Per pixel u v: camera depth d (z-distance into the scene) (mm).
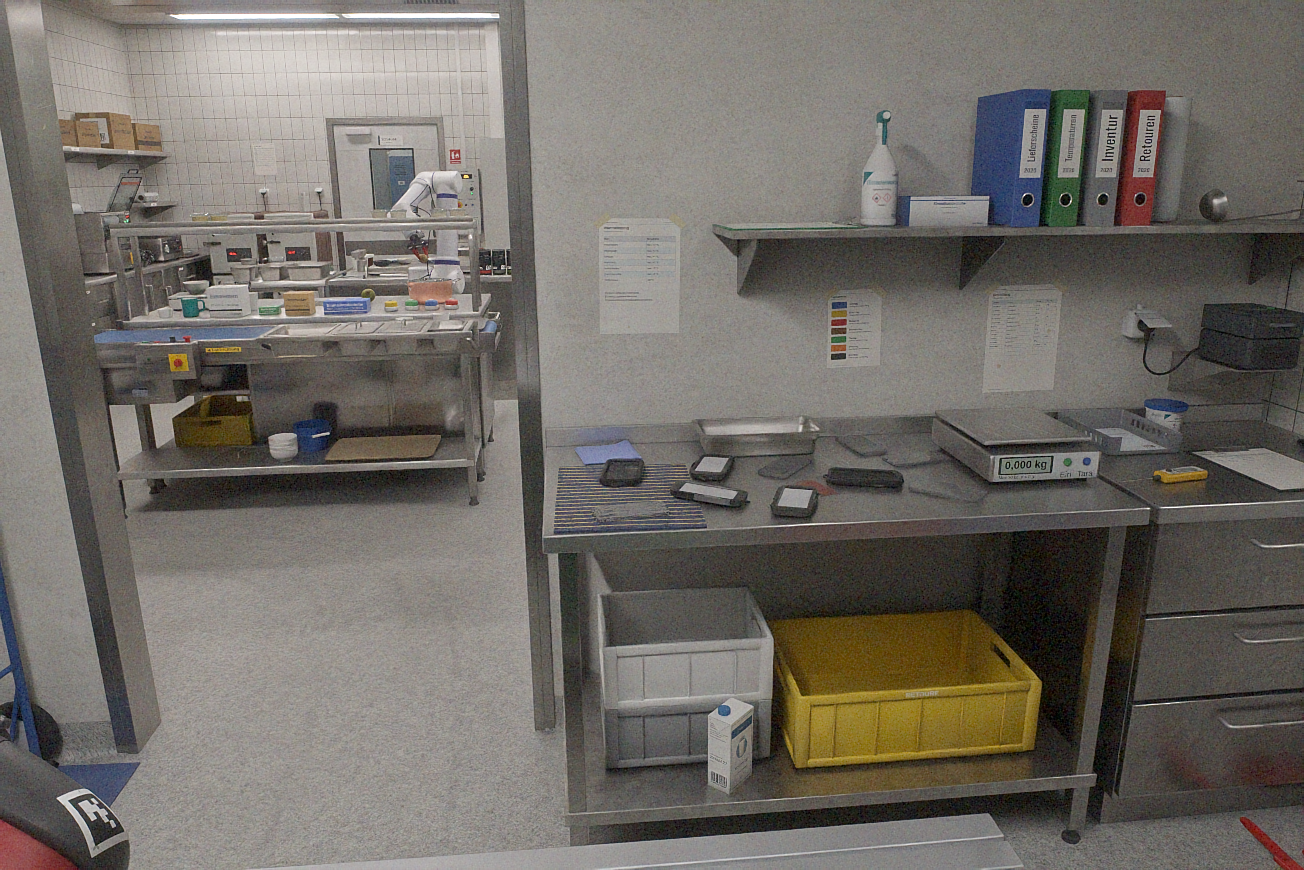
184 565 3945
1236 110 2459
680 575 2663
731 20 2278
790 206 2414
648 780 2194
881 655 2602
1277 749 2209
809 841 1204
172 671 3089
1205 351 2502
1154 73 2412
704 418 2544
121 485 4465
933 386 2585
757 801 2118
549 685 2709
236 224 4603
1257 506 2012
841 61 2329
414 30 8954
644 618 2444
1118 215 2249
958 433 2285
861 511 1985
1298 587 2090
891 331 2530
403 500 4720
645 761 2227
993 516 1955
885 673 2618
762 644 2174
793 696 2211
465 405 4502
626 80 2292
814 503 1990
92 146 7500
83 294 2429
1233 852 2207
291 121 9064
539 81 2273
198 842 2284
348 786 2497
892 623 2578
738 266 2420
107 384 4347
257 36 8831
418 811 2396
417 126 9198
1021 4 2334
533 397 2476
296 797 2453
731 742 2107
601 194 2359
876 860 1169
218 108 8966
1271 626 2111
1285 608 2112
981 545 2671
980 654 2537
